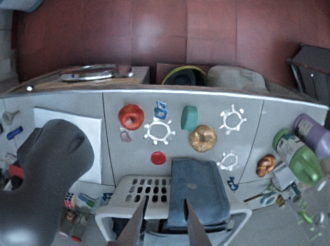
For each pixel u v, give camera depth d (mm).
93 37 1239
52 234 234
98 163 568
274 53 1235
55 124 474
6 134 556
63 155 419
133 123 447
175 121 515
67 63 1324
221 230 445
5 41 984
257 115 502
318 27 993
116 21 1189
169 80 1290
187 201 173
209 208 390
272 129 523
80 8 1116
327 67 691
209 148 516
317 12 901
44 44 1230
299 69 1161
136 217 133
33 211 219
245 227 635
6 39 990
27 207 214
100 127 516
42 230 210
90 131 517
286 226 547
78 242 553
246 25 1157
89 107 500
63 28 1184
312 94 1051
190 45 1269
